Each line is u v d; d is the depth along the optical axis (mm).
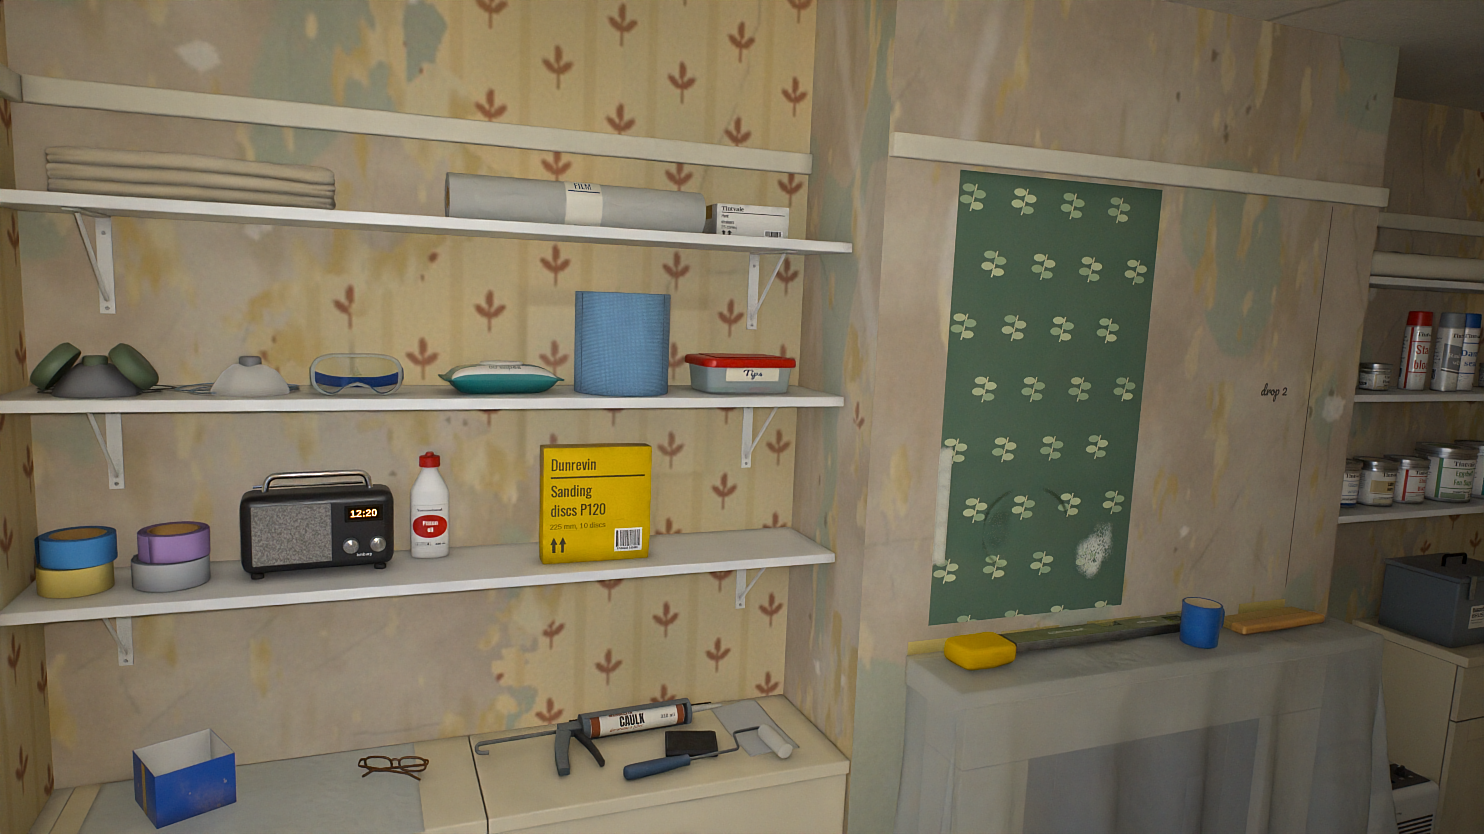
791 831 1957
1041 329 1997
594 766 1909
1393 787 2591
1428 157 2864
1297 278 2251
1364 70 2234
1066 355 2031
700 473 2137
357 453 1863
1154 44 2000
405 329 1863
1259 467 2295
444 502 1863
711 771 1907
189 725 1822
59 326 1653
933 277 1883
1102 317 2052
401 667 1954
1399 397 2611
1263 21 2100
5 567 1532
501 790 1805
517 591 2021
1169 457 2183
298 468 1827
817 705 2124
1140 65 1994
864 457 1908
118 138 1645
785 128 2094
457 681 2001
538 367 1818
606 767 1907
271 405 1577
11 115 1586
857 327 1928
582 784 1838
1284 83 2148
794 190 2123
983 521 2013
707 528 2163
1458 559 2988
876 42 1841
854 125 1928
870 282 1876
